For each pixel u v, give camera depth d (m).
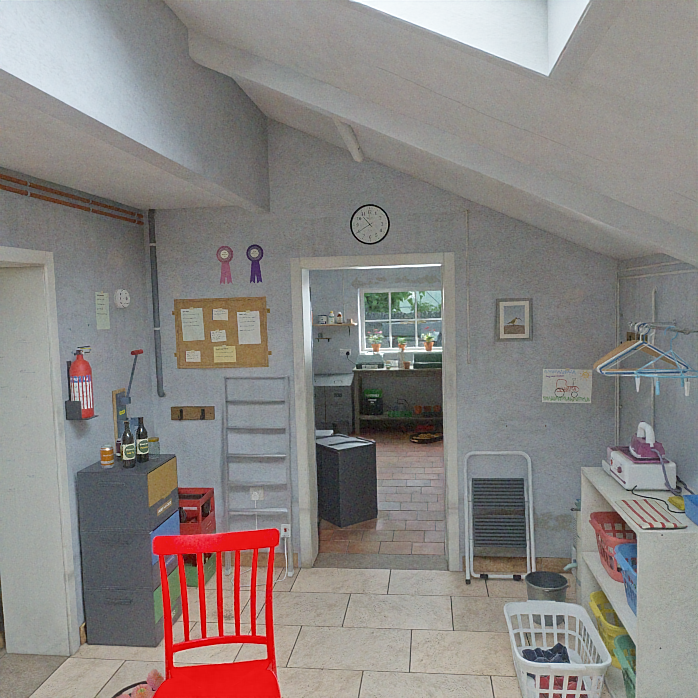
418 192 3.973
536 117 2.004
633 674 2.480
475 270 3.972
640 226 2.559
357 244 4.043
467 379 4.031
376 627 3.447
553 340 3.950
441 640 3.296
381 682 2.948
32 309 3.111
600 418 3.954
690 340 2.812
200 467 4.291
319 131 3.787
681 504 2.519
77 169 2.898
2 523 3.226
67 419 3.259
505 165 2.601
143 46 2.277
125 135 2.139
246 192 3.557
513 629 3.383
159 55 2.413
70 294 3.325
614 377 3.923
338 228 4.050
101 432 3.615
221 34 2.582
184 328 4.210
